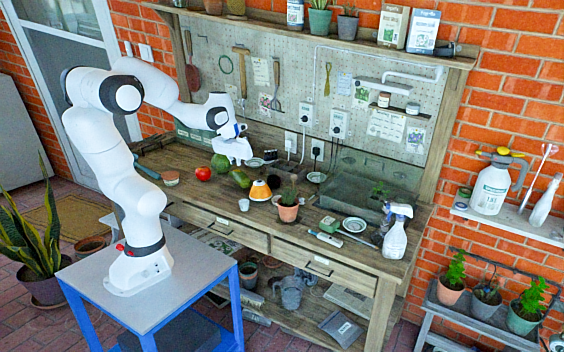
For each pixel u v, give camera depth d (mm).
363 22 1423
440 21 1310
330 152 1720
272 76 1673
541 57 1233
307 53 1544
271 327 1975
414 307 2032
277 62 1596
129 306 1165
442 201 1642
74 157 2821
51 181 2980
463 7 1258
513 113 1346
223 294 1844
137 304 1175
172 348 1475
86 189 2933
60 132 2731
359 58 1457
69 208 2690
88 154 977
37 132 2854
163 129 2236
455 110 1381
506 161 1319
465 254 1560
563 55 1203
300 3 1391
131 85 946
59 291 1934
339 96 1574
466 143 1471
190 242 1456
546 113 1300
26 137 2751
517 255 1609
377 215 1394
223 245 2076
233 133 1439
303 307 1824
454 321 1606
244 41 1650
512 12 1207
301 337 1919
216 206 1417
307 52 1583
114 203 1653
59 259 1883
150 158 1761
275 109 1708
